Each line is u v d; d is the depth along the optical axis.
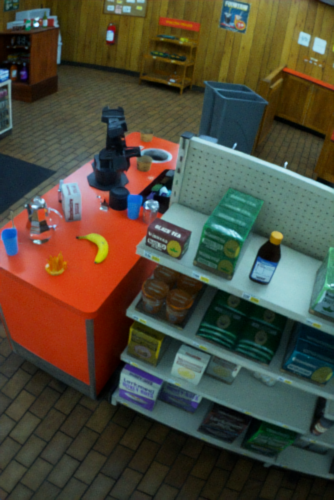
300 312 1.085
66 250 1.503
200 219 1.373
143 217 1.677
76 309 1.298
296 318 1.101
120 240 1.586
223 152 1.237
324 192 1.144
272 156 4.397
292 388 1.528
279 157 4.410
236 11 4.812
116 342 1.772
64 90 5.437
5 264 1.401
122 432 1.778
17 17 5.408
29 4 5.609
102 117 1.516
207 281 1.178
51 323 1.499
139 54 6.029
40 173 3.496
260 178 1.232
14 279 1.391
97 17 5.832
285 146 4.717
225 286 1.157
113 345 1.744
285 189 1.211
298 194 1.198
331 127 3.562
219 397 1.477
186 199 1.423
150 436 1.778
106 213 1.712
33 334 1.659
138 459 1.666
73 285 1.370
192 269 1.175
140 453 1.695
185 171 1.352
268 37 4.880
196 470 1.642
